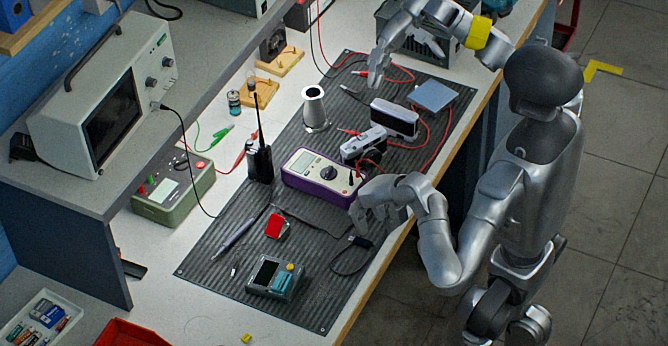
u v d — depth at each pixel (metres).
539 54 1.966
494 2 2.817
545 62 1.952
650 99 3.770
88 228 2.061
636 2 4.126
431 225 2.027
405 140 2.520
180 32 2.329
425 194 2.055
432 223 2.028
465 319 2.369
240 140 2.553
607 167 3.562
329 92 2.649
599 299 3.209
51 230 2.139
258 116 2.304
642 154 3.596
